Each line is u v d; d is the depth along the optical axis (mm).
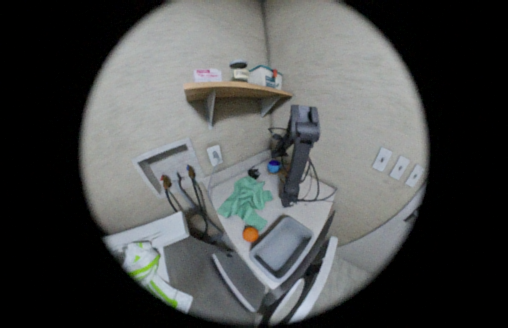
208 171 493
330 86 277
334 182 411
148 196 263
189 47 181
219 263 306
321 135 418
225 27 197
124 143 147
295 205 378
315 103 380
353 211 301
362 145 244
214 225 638
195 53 215
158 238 130
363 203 248
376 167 189
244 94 399
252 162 687
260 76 342
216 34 204
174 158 406
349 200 330
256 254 191
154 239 118
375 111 150
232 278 231
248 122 562
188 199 416
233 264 391
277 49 363
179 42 138
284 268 134
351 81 186
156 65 136
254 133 625
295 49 291
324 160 443
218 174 526
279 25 230
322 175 475
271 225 305
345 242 312
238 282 216
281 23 212
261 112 590
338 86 247
